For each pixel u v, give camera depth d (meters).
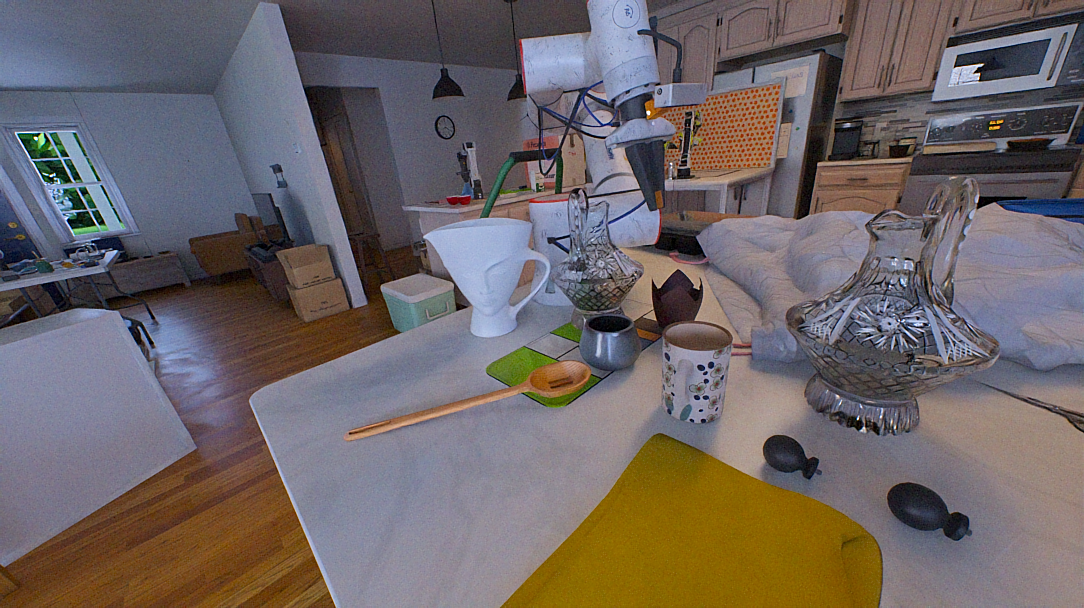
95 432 1.594
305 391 0.569
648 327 0.653
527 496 0.354
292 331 3.283
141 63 3.767
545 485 0.364
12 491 1.403
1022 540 0.276
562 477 0.371
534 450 0.409
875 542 0.279
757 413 0.428
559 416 0.457
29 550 1.437
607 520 0.314
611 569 0.277
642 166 0.562
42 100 4.342
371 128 5.638
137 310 4.374
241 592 1.214
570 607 0.257
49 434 1.478
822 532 0.274
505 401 0.496
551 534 0.316
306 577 1.239
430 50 4.333
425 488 0.375
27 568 1.371
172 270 5.101
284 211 4.516
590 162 0.883
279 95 3.160
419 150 4.993
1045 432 0.364
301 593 1.192
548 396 0.478
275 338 3.173
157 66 3.903
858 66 3.125
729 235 0.887
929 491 0.284
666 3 3.643
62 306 4.772
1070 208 1.538
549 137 3.310
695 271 0.908
